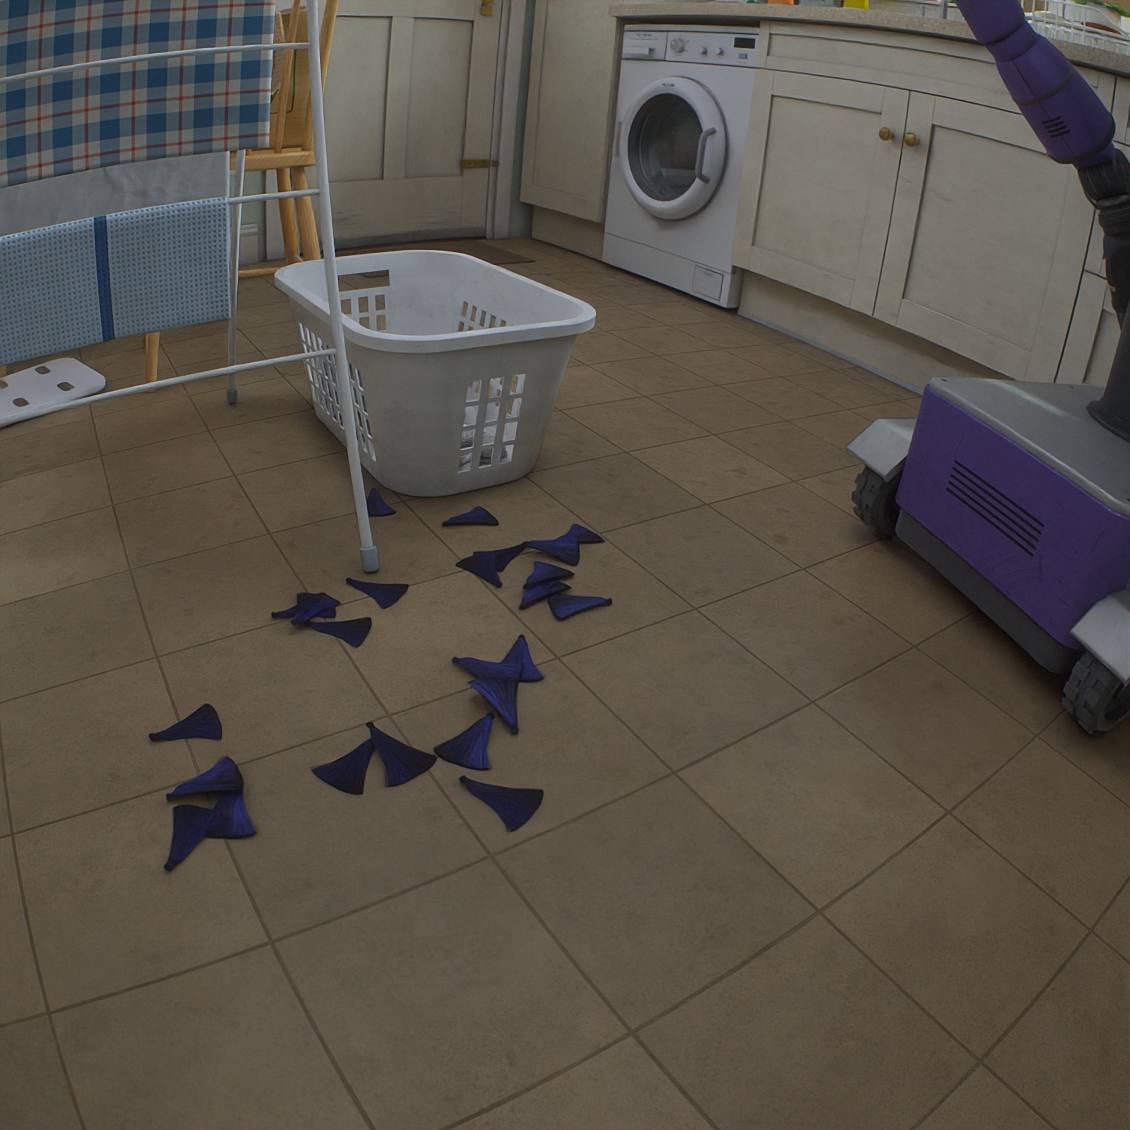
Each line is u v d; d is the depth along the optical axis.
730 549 1.143
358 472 0.979
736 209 2.114
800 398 1.710
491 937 0.608
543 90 2.627
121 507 1.112
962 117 1.447
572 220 2.801
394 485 1.193
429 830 0.695
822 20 1.601
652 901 0.650
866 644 0.978
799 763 0.799
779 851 0.701
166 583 0.964
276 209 2.452
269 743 0.761
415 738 0.790
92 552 1.006
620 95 2.341
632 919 0.633
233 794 0.693
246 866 0.636
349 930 0.598
